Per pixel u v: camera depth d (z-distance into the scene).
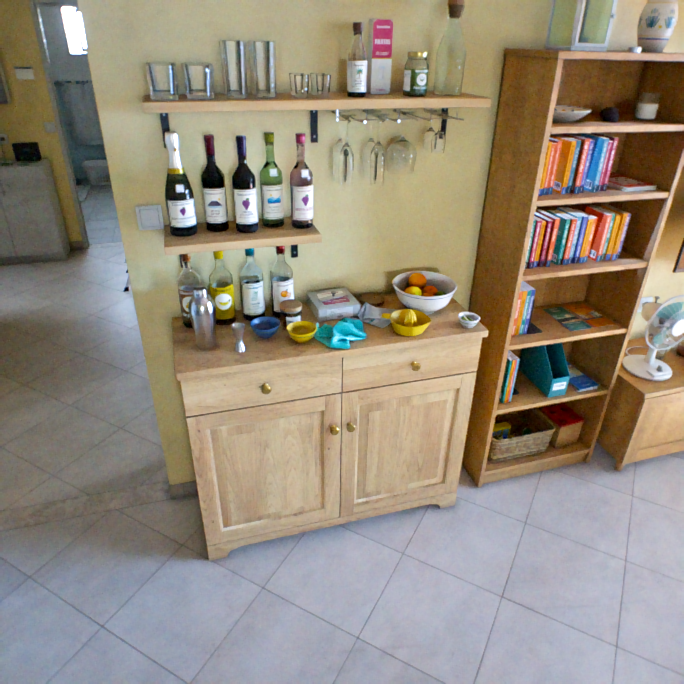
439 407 2.092
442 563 2.142
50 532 2.234
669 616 1.954
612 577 2.096
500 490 2.493
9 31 4.180
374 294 2.168
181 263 1.909
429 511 2.376
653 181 2.066
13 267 4.699
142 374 3.276
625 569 2.129
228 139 1.762
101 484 2.478
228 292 1.893
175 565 2.110
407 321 1.914
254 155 1.809
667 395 2.368
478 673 1.770
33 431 2.793
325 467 2.069
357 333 1.862
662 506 2.421
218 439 1.864
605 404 2.483
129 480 2.504
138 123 1.663
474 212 2.158
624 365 2.495
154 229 1.830
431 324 1.987
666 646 1.856
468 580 2.076
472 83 1.905
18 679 1.720
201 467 1.896
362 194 1.986
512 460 2.540
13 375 3.239
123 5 1.510
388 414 2.033
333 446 2.028
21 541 2.191
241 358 1.757
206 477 1.924
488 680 1.751
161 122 1.676
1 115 4.428
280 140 1.810
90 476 2.521
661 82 1.973
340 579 2.071
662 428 2.491
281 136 1.805
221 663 1.783
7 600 1.961
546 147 1.760
